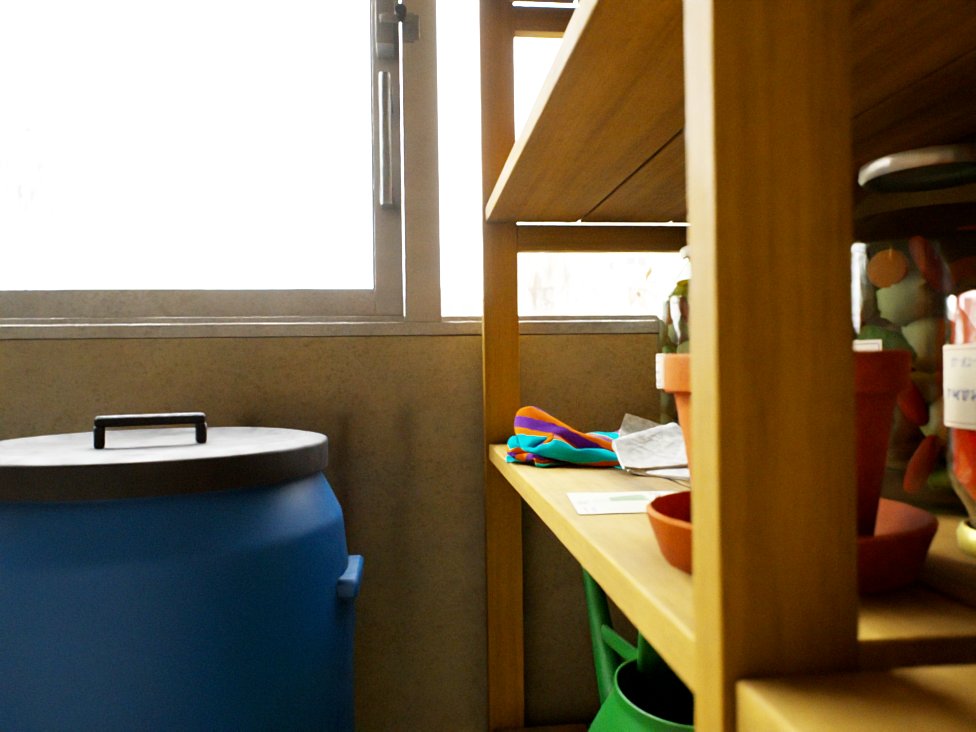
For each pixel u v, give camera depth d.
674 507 0.402
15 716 0.547
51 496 0.572
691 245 0.245
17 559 0.564
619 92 0.505
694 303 0.243
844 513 0.231
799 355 0.229
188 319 0.990
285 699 0.633
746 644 0.227
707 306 0.232
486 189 0.948
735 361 0.227
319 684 0.670
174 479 0.595
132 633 0.565
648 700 0.674
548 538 1.011
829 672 0.230
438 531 0.996
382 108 0.963
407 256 0.998
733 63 0.227
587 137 0.603
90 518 0.578
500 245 0.949
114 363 0.955
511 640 0.949
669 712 0.676
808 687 0.218
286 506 0.667
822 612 0.230
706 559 0.236
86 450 0.698
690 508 0.409
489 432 0.947
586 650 1.016
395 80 1.048
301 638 0.650
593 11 0.390
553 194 0.798
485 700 1.001
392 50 1.017
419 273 1.000
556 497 0.546
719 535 0.227
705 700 0.239
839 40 0.231
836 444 0.230
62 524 0.575
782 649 0.228
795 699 0.210
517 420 0.782
